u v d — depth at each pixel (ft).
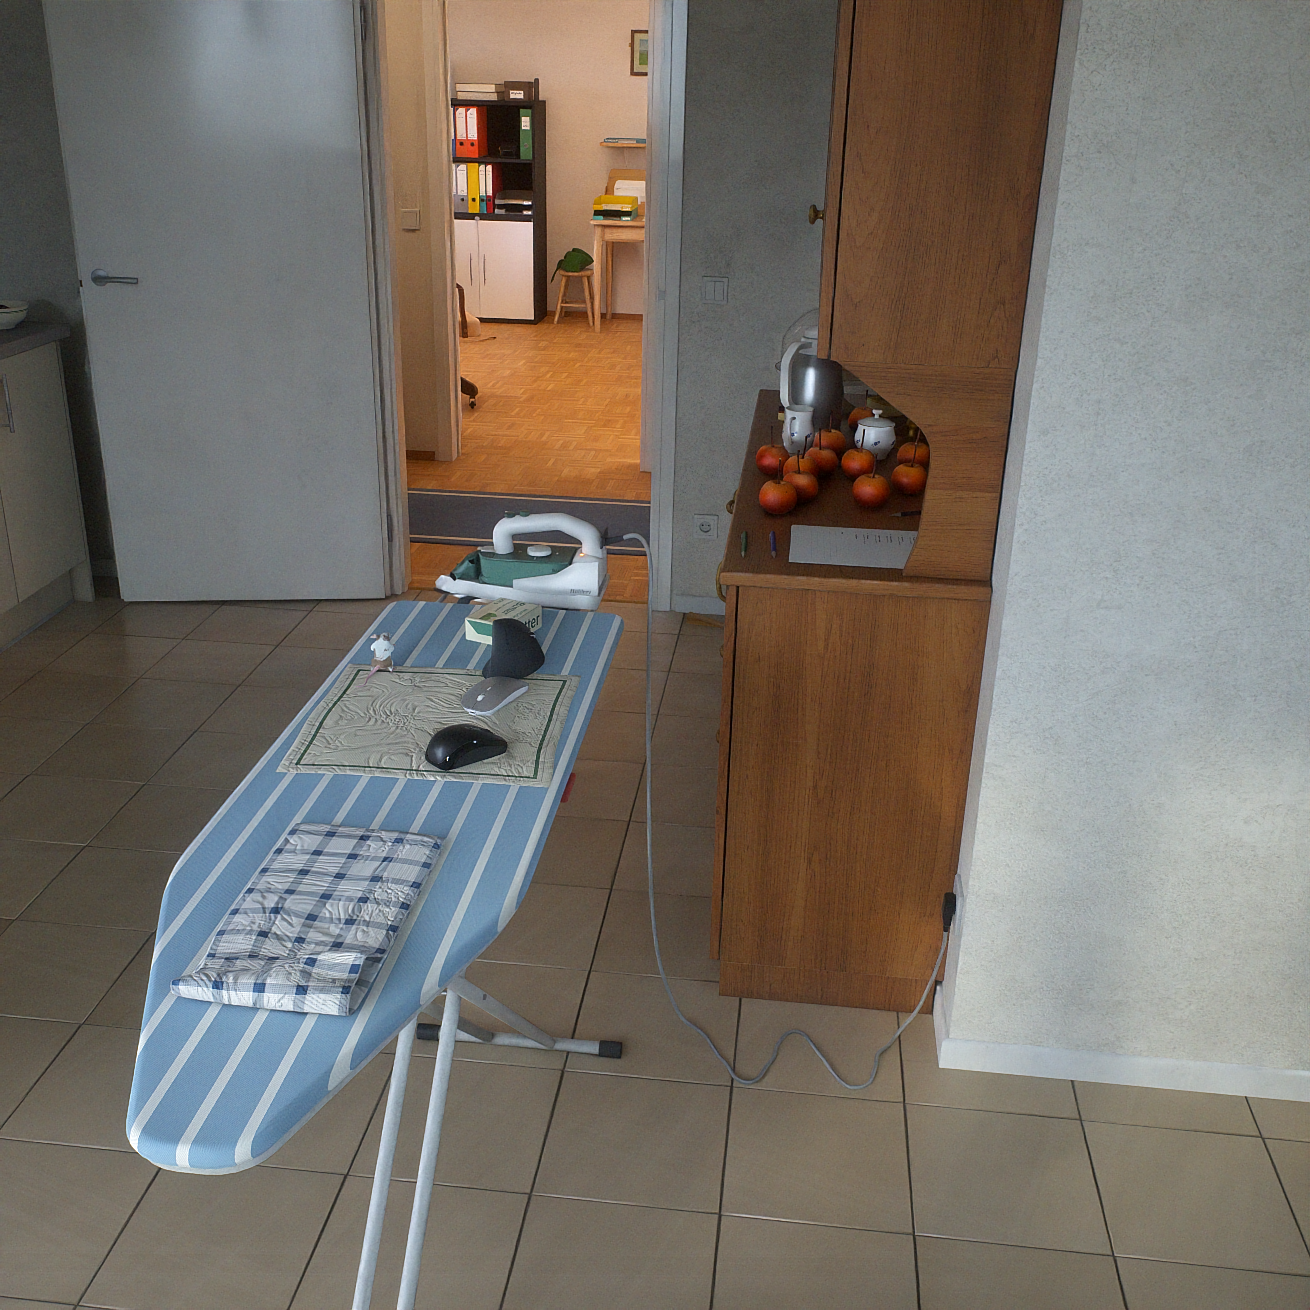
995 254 7.091
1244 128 6.258
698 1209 7.273
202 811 10.998
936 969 8.389
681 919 9.748
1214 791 7.506
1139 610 7.170
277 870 4.780
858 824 8.360
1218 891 7.732
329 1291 6.737
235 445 14.565
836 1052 8.463
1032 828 7.718
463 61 31.147
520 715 6.015
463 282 31.713
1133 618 7.190
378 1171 5.872
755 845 8.498
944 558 7.734
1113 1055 8.198
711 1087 8.149
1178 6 6.105
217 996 4.073
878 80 6.845
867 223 7.106
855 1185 7.454
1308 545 6.940
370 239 13.974
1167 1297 6.814
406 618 7.039
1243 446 6.793
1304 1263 7.029
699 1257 6.979
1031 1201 7.376
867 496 8.928
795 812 8.379
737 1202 7.324
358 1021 4.078
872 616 7.845
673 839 10.760
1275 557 6.982
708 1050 8.453
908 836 8.352
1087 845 7.718
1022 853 7.784
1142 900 7.809
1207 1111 8.050
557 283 32.782
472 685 6.294
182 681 13.296
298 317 14.121
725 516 14.817
